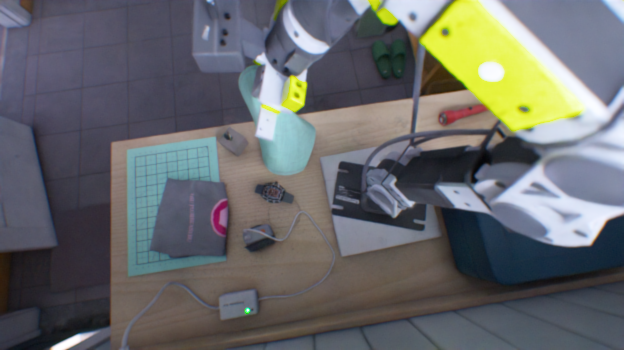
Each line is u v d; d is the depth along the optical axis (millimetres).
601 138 123
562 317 412
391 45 1693
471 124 639
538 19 126
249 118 1610
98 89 1657
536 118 140
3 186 1294
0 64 1700
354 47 1716
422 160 363
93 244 1445
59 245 1441
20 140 1486
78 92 1653
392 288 559
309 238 582
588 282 514
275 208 597
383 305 552
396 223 562
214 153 622
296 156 546
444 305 506
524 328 397
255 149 627
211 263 571
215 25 248
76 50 1719
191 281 564
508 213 216
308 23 228
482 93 152
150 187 605
